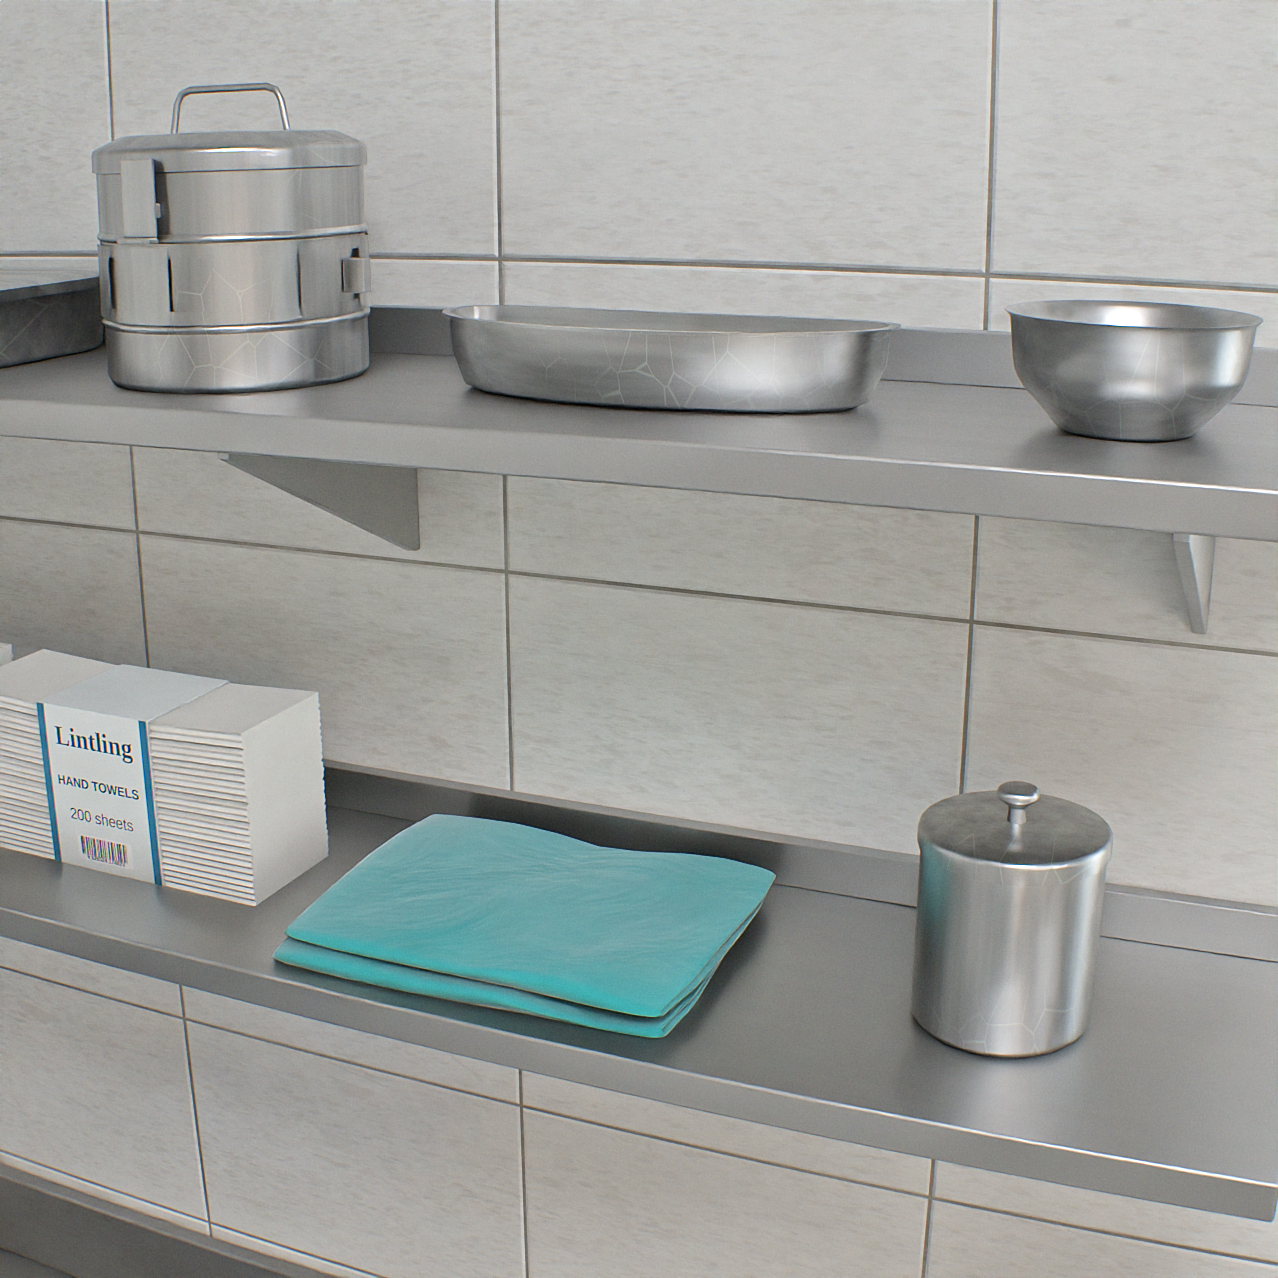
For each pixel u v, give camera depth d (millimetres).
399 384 925
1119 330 712
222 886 1017
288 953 936
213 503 1159
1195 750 931
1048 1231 1043
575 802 1096
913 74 899
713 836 1051
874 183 923
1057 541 933
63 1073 1378
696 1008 892
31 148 1148
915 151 910
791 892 1031
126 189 866
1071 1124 776
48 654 1132
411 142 1029
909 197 918
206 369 892
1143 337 711
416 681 1128
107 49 1104
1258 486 655
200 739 995
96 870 1057
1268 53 823
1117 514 677
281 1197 1310
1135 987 904
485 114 1005
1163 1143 757
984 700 974
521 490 1060
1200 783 934
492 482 1067
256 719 1006
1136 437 745
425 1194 1246
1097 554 926
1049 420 806
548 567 1066
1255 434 773
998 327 916
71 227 1151
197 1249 1342
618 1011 863
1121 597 926
